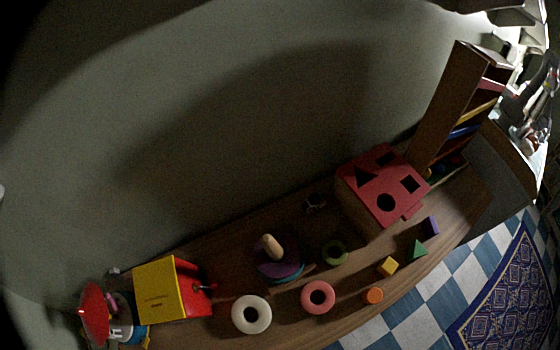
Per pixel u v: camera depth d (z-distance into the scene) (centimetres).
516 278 92.6
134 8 9.1
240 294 39.4
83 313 16.9
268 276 35.4
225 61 20.7
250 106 28.3
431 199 50.3
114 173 22.1
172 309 26.2
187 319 29.0
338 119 40.7
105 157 19.3
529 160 44.3
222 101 25.1
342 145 49.5
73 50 6.8
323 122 39.3
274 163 42.1
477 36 34.5
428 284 105.7
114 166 21.3
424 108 55.1
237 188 42.3
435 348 81.7
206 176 34.7
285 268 36.1
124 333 25.5
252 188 45.1
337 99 35.8
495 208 58.1
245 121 30.0
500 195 54.3
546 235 104.1
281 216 49.2
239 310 35.4
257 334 34.8
